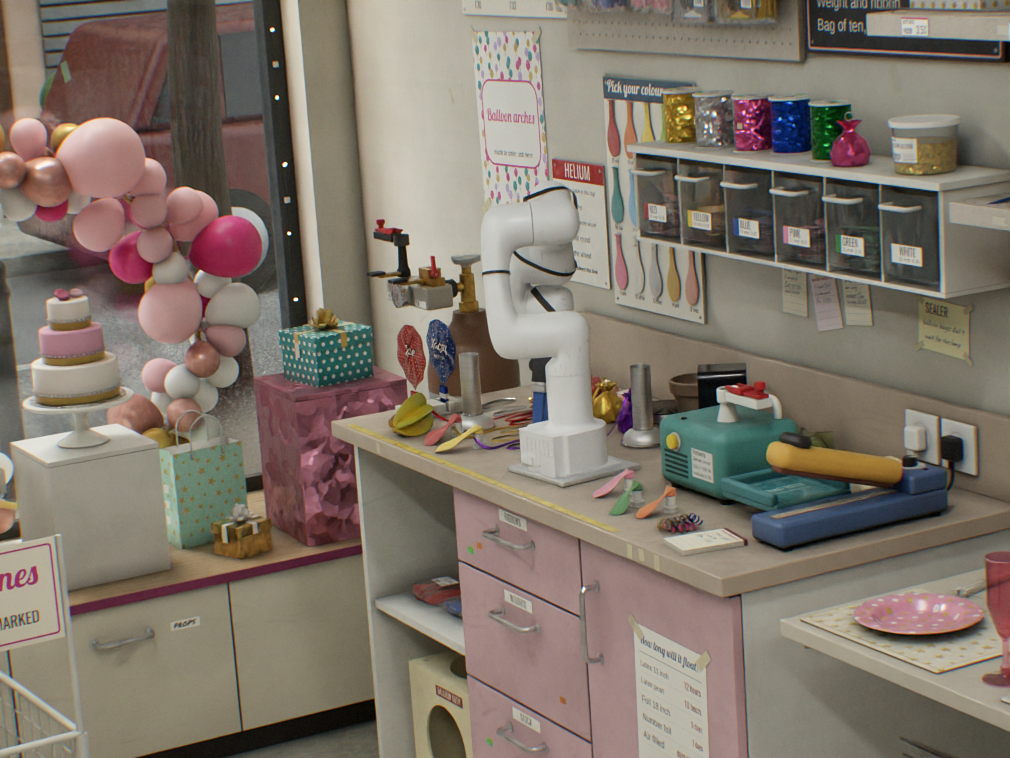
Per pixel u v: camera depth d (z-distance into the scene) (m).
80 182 5.260
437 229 5.467
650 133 4.549
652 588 3.694
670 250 4.555
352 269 5.829
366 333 5.420
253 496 5.854
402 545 4.767
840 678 3.623
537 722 4.128
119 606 5.108
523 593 4.094
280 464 5.454
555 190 4.133
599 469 4.109
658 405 4.513
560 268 4.220
